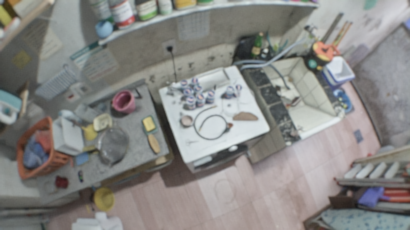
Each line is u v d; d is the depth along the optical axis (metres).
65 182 0.946
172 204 1.842
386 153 1.441
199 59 1.170
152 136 1.045
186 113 1.164
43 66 0.549
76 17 0.453
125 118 1.102
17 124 0.699
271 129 1.238
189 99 1.068
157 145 1.036
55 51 0.526
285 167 2.001
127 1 0.436
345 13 0.842
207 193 1.890
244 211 1.870
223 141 1.140
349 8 0.780
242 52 1.167
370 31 1.126
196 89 1.086
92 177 1.004
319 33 1.020
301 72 1.398
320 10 0.763
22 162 0.788
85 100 0.996
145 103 1.132
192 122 1.086
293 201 1.921
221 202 1.878
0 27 0.180
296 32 1.017
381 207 1.085
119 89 1.082
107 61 0.802
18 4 0.146
